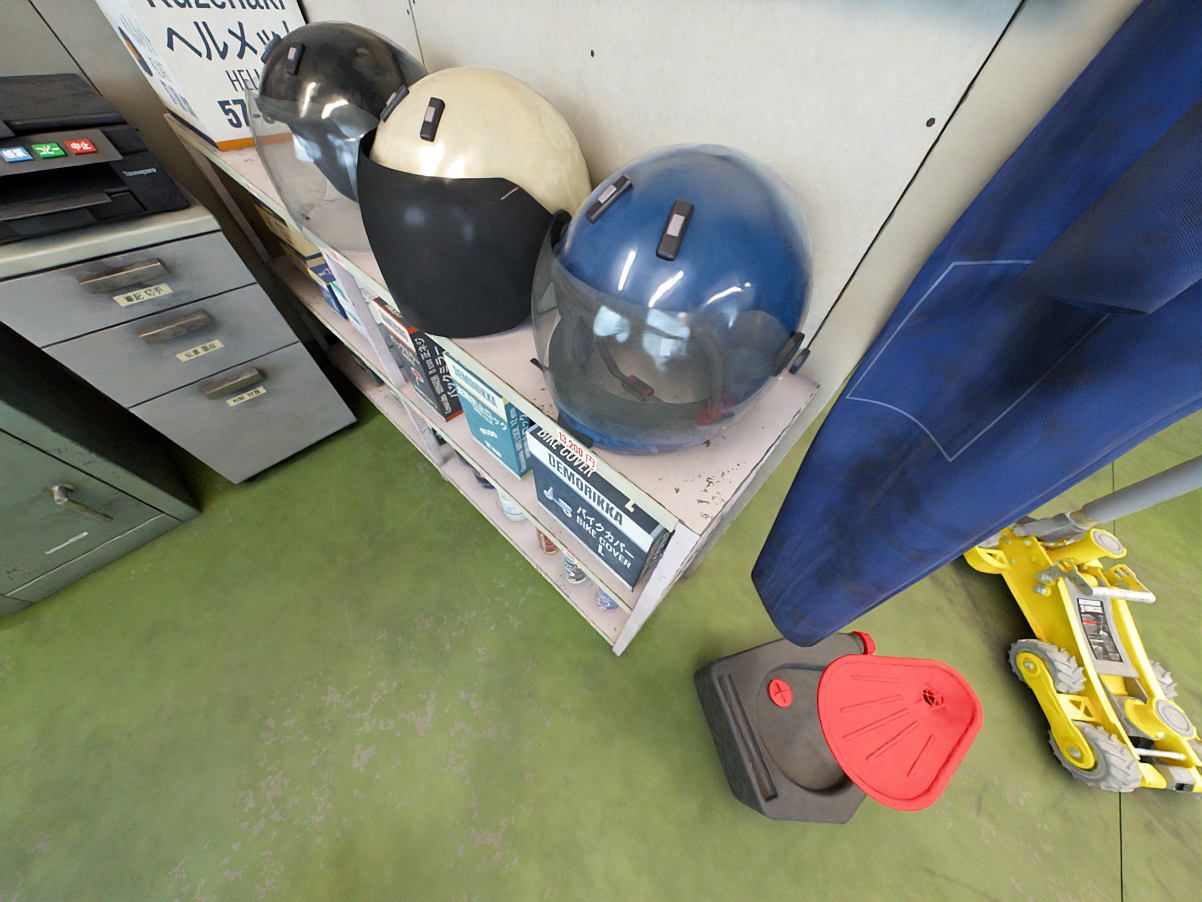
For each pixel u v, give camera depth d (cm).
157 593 96.5
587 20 42.2
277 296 128.0
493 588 104.1
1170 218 18.1
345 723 83.9
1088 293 21.1
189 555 102.7
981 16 25.6
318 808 75.6
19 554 85.7
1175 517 139.8
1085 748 84.9
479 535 113.1
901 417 45.8
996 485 36.0
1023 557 109.1
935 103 29.1
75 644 88.6
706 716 89.0
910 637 105.5
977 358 38.1
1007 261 32.6
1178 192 17.9
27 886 66.7
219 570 101.0
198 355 88.3
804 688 83.6
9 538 83.0
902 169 32.4
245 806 74.9
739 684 80.1
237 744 80.3
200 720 82.2
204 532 106.8
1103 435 29.6
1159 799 87.9
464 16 52.5
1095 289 20.8
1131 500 91.4
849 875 76.1
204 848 71.1
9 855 68.7
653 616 103.2
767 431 42.3
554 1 43.4
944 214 31.9
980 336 37.4
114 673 85.9
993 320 36.2
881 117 31.4
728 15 34.1
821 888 74.7
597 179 53.2
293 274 113.2
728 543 118.3
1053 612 100.6
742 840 77.9
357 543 108.5
